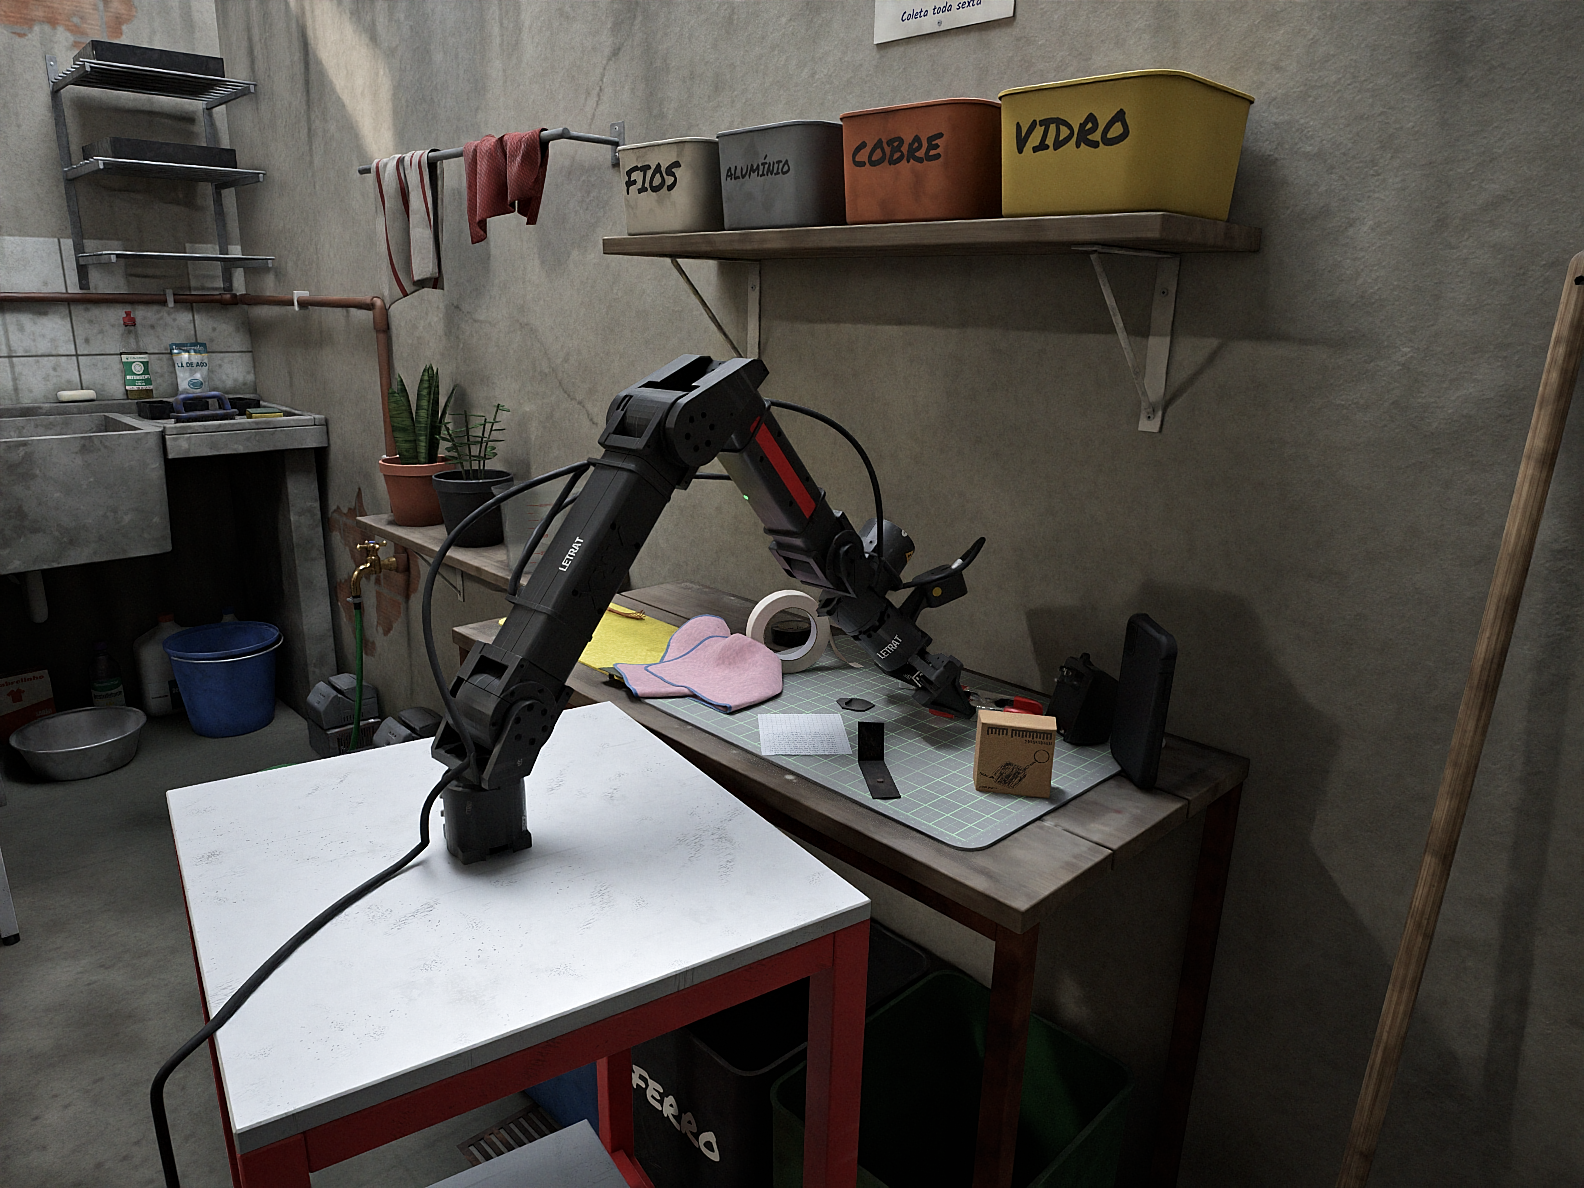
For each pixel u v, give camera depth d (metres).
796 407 0.955
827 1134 0.778
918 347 1.285
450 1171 1.446
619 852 0.795
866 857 0.919
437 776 0.913
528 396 1.970
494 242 1.960
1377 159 0.890
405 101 2.114
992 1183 0.875
